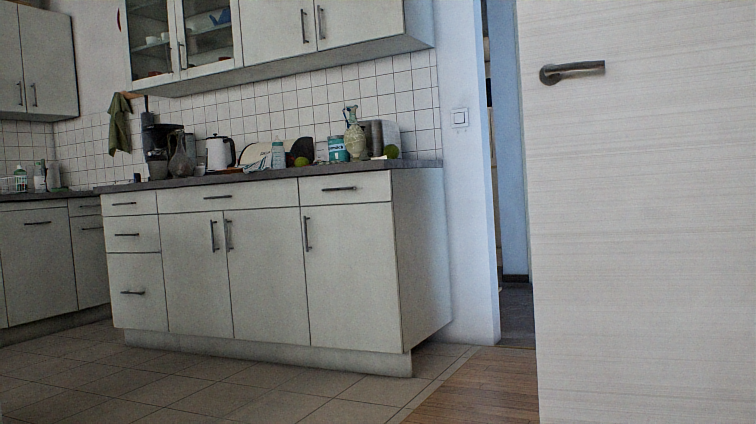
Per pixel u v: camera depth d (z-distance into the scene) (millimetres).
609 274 1337
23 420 2134
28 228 3408
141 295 2971
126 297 3030
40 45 3737
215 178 2599
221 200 2646
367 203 2279
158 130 3125
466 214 2693
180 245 2800
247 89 3246
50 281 3518
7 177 3628
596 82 1315
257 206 2546
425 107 2737
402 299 2279
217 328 2728
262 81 3190
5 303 3280
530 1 1355
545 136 1368
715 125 1230
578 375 1382
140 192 2907
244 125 3278
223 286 2686
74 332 3573
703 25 1223
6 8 3545
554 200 1372
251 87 3231
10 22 3566
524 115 1382
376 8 2438
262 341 2685
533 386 2136
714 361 1267
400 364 2341
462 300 2739
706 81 1229
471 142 2651
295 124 3107
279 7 2677
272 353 2662
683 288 1279
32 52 3688
